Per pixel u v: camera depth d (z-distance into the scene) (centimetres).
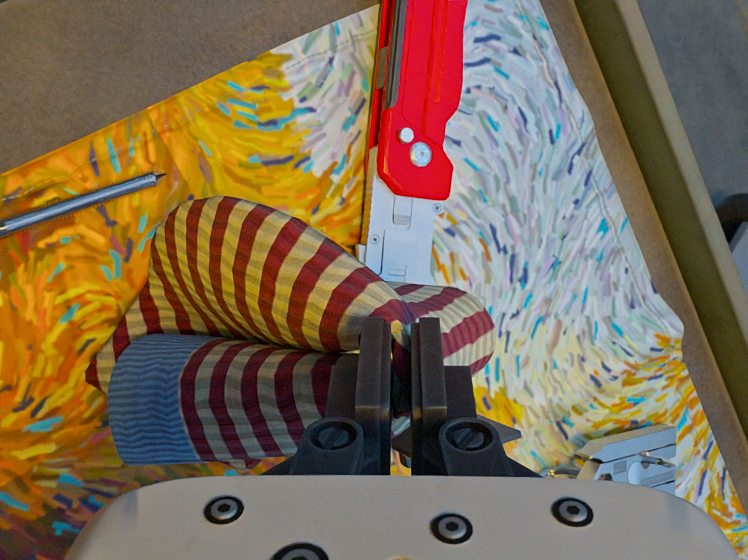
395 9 34.7
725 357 44.8
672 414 44.5
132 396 27.1
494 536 11.9
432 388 17.4
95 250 32.2
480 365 25.6
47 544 31.9
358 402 17.0
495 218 39.4
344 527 12.1
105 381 31.3
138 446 27.4
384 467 17.7
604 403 42.5
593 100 41.6
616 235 42.4
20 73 30.9
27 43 30.9
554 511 12.4
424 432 17.1
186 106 33.3
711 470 45.8
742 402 45.5
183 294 29.4
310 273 22.6
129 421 27.2
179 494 12.9
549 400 40.7
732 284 42.2
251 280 24.2
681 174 40.7
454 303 25.2
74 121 31.7
